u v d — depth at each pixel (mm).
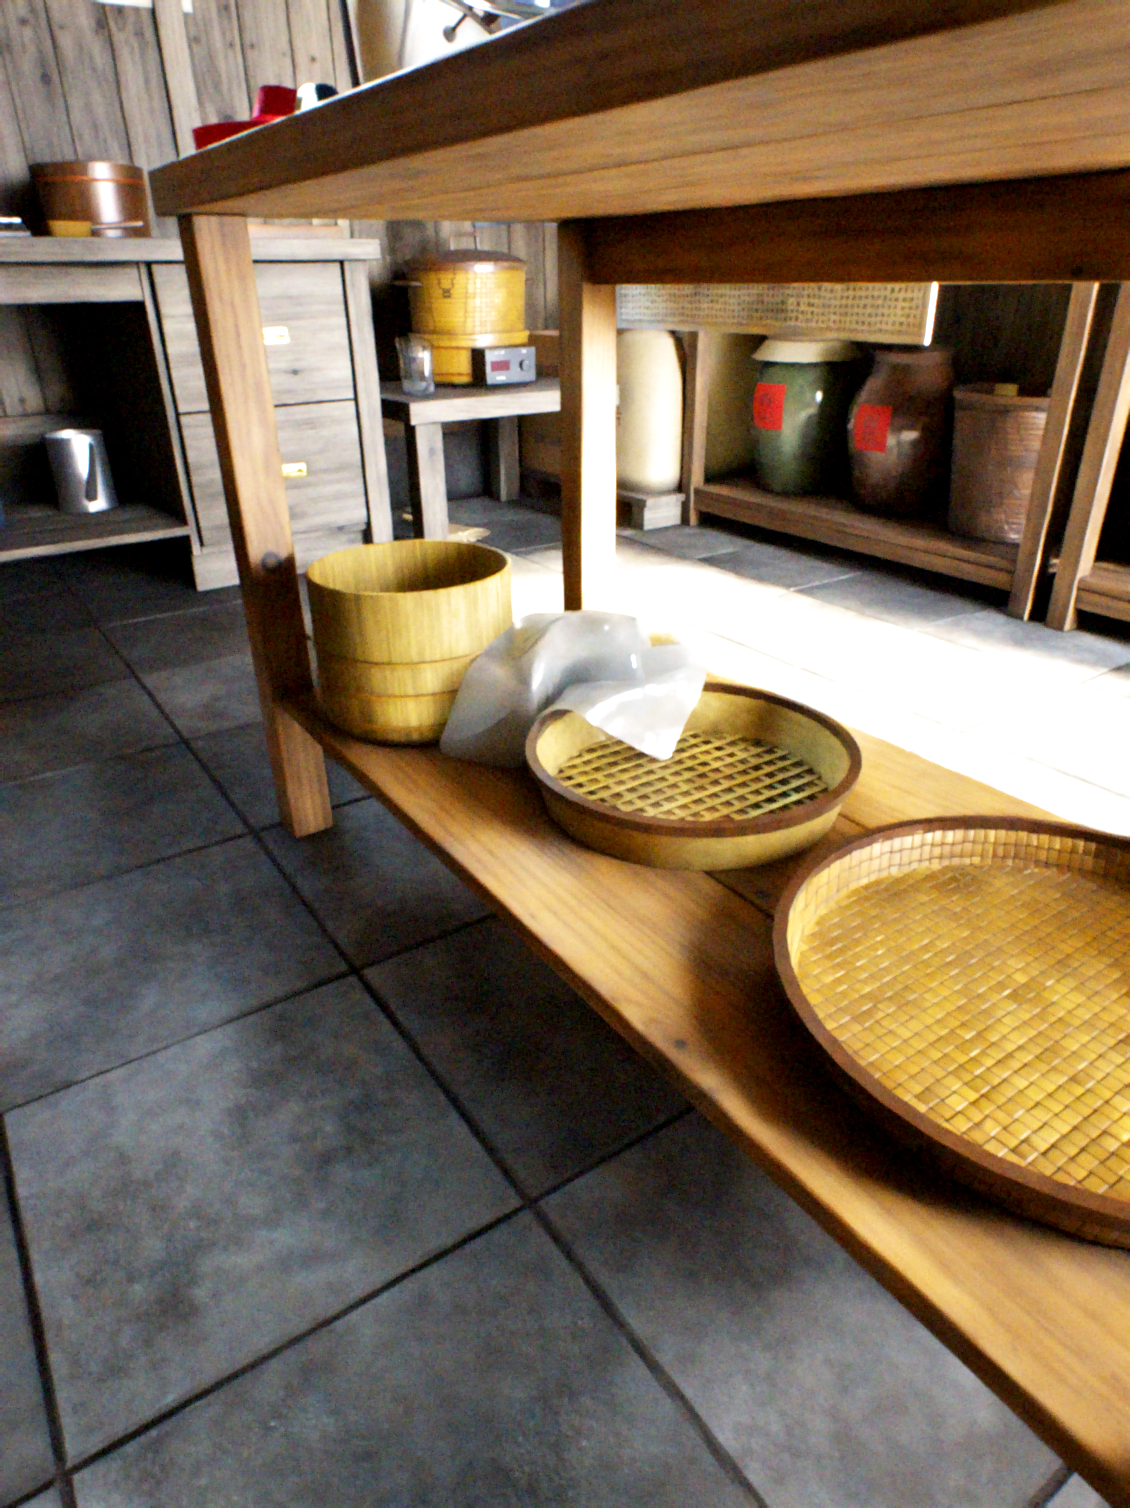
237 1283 683
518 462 3033
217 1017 931
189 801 1321
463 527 2597
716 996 651
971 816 779
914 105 388
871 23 285
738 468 2813
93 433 2284
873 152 539
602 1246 706
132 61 2222
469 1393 614
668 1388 619
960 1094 563
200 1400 614
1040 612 1989
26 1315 667
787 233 905
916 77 332
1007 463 1969
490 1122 810
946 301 2371
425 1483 569
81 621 2035
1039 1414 414
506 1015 927
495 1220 730
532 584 2227
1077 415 1776
